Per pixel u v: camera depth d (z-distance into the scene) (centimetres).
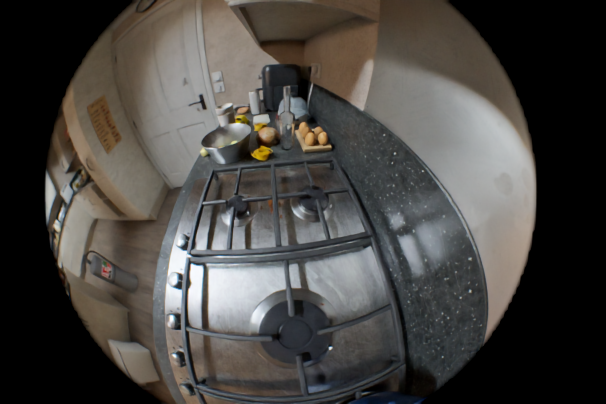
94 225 90.3
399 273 22.9
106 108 37.1
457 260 9.8
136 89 56.9
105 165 52.2
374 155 31.5
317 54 54.4
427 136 16.2
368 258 26.4
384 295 20.6
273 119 75.6
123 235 103.0
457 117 9.2
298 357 12.0
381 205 30.7
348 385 6.8
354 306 20.1
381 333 15.2
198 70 71.2
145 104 72.7
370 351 12.9
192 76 73.2
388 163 26.9
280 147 54.8
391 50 15.7
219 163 48.6
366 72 27.1
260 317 19.0
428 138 16.1
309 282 23.9
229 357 12.7
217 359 11.8
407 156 21.0
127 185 83.1
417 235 19.4
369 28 17.3
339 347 14.8
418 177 19.0
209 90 85.9
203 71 72.5
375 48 19.9
